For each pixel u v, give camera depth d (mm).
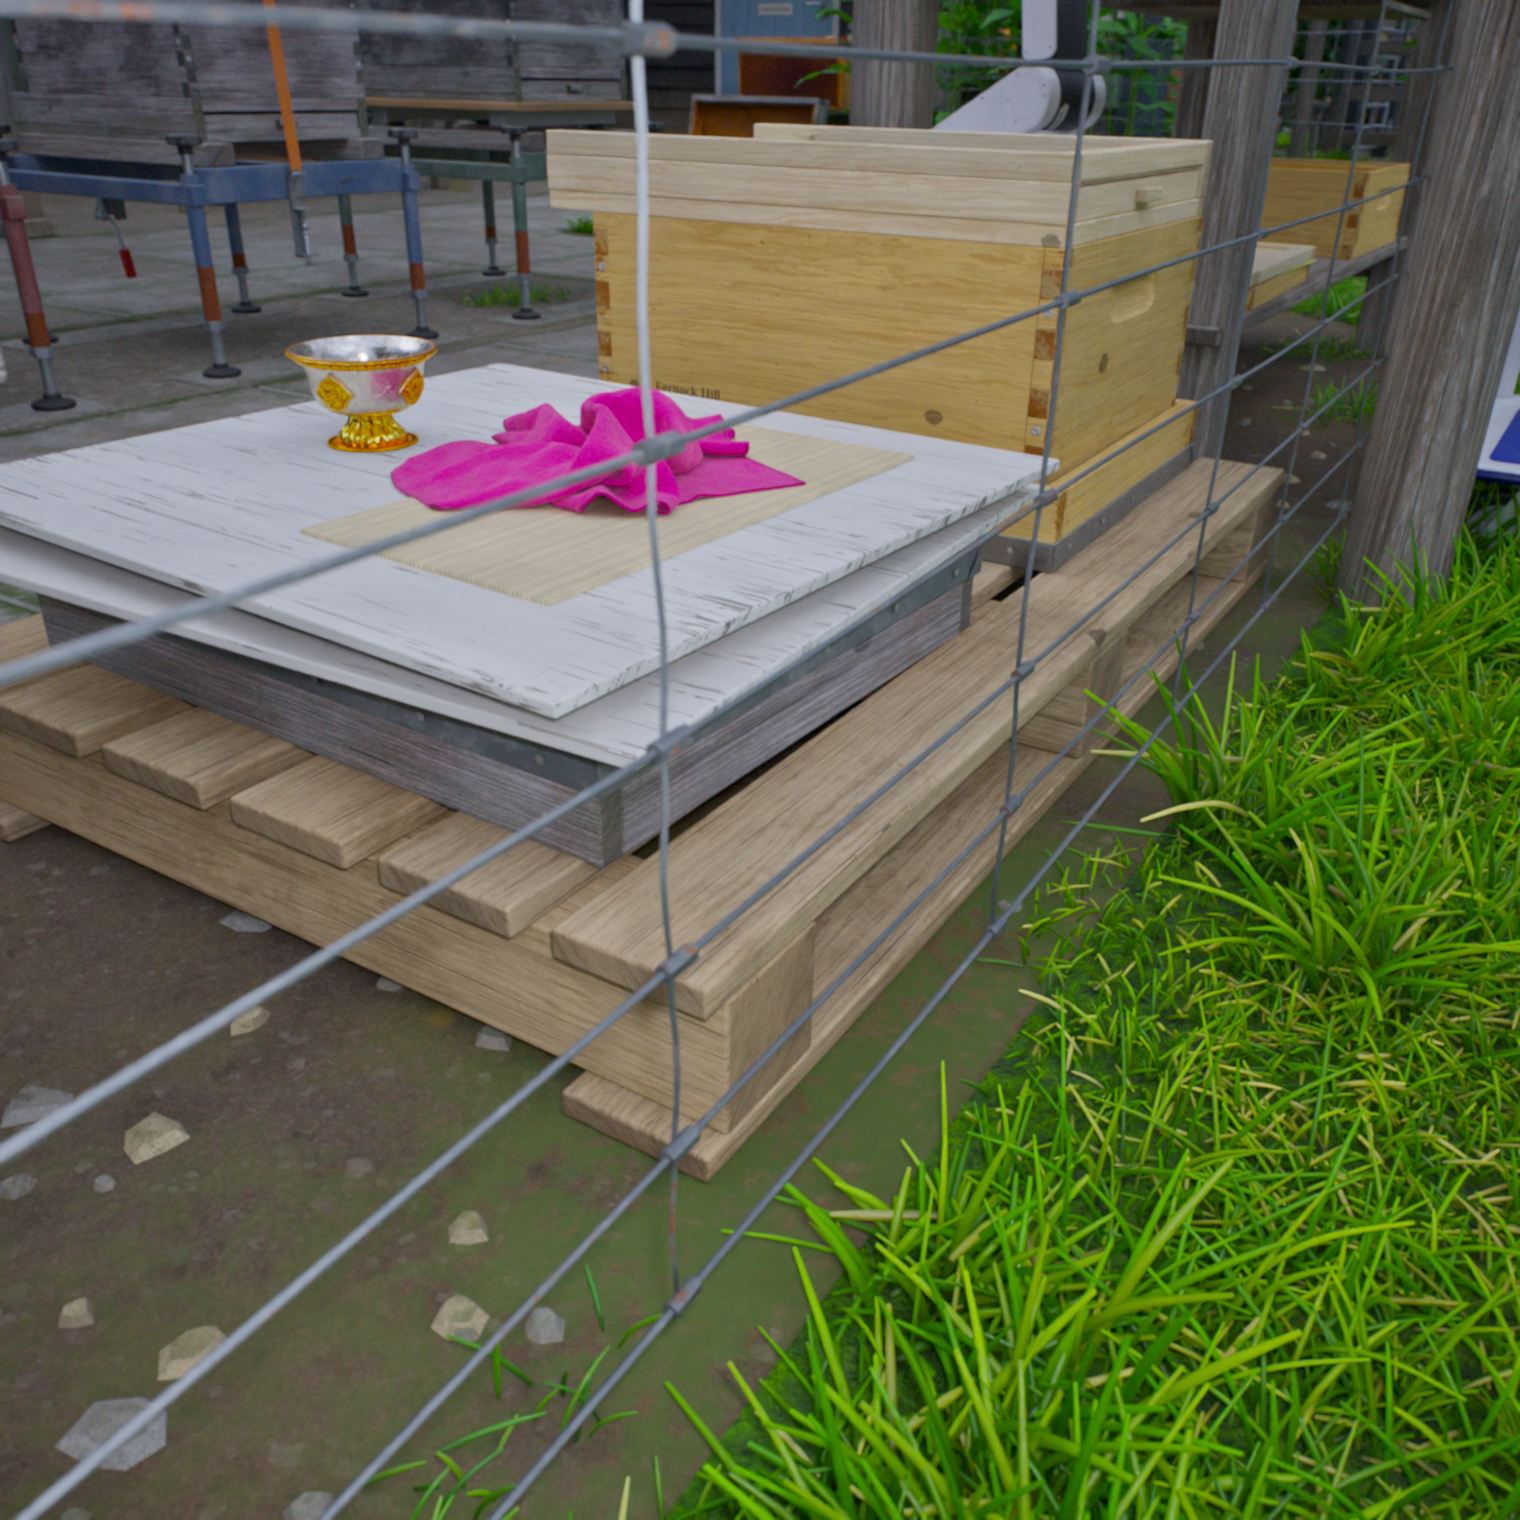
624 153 1307
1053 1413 512
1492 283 1307
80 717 914
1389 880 830
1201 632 1402
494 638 703
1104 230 1191
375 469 996
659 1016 709
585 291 3633
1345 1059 780
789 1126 753
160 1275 652
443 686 717
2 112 4331
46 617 1006
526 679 656
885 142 1563
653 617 734
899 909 918
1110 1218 614
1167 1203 677
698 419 1066
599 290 1384
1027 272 1142
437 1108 761
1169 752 1039
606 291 1380
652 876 745
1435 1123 738
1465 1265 664
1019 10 4963
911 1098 775
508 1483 559
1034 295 1146
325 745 859
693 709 696
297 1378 602
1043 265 1133
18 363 2629
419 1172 716
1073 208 567
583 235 4881
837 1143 741
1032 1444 518
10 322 3052
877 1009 849
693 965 671
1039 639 1072
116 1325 626
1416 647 1275
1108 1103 701
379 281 3728
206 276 2444
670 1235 489
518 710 692
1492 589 1369
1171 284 1394
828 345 1268
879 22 1808
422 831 824
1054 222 1114
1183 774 1075
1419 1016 825
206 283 2449
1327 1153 718
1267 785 969
